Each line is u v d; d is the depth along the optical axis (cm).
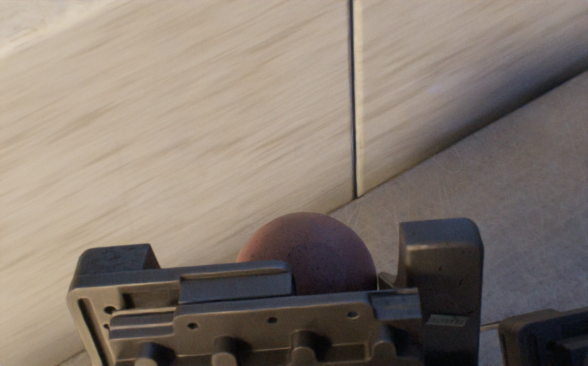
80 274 21.7
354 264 30.6
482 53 46.0
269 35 35.6
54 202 36.0
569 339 26.2
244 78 36.8
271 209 45.9
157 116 35.5
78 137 33.9
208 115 37.3
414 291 20.7
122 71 32.6
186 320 20.2
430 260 21.3
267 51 36.3
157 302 21.7
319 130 42.9
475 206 46.8
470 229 21.3
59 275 39.9
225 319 20.1
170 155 37.9
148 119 35.4
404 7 39.2
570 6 47.4
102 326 22.1
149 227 41.0
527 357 26.2
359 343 20.6
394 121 46.2
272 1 34.2
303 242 30.4
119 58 32.0
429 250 21.1
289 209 46.9
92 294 21.3
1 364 42.7
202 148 38.8
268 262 21.0
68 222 37.4
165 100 35.1
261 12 34.4
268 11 34.5
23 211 35.3
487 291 43.8
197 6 32.2
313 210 48.5
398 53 41.7
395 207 47.2
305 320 20.1
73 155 34.5
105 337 22.4
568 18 48.2
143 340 20.7
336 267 30.1
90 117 33.5
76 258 39.7
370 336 20.5
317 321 20.1
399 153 49.1
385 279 28.8
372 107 44.0
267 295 20.4
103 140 34.8
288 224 31.4
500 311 43.0
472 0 41.8
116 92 33.2
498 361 41.5
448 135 50.7
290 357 20.5
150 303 21.8
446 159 48.8
